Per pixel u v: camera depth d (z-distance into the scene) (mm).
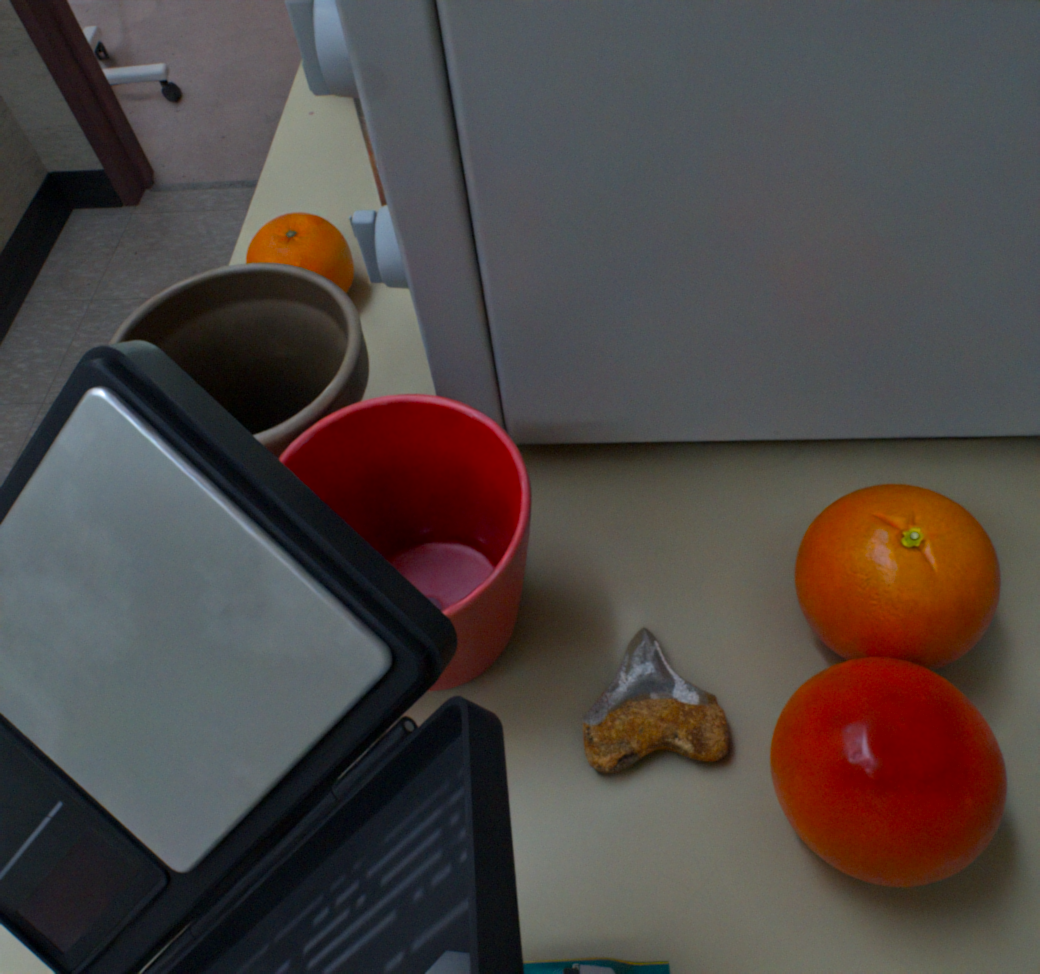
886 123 282
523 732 365
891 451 434
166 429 130
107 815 156
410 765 139
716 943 315
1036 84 270
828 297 346
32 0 1728
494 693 376
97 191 2089
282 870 151
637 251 330
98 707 146
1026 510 409
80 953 168
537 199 311
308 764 142
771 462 435
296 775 143
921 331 360
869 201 307
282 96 2353
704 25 258
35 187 2002
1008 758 345
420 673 132
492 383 398
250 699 138
